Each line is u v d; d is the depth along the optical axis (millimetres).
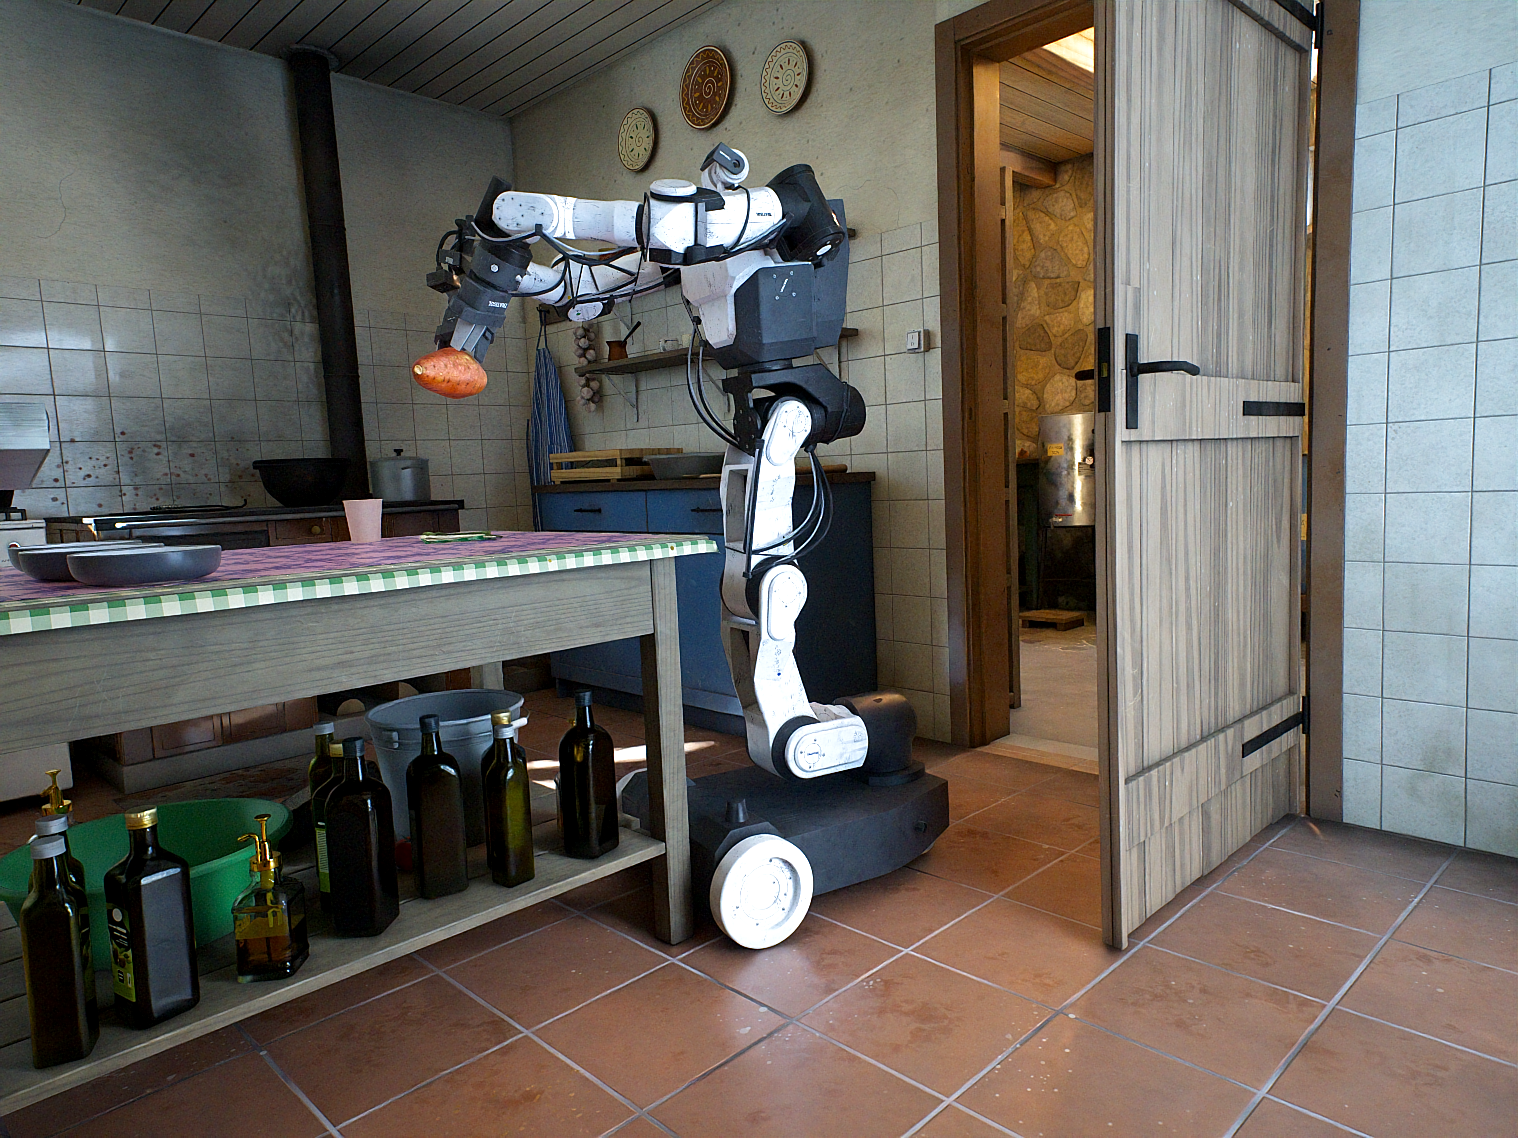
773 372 2025
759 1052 1517
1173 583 1900
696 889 1920
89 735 1213
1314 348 2279
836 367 3285
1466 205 2074
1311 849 2200
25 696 1169
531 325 4563
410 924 1555
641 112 3826
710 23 3552
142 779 3015
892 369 3134
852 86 3137
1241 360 2086
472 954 1873
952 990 1669
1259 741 2185
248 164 3770
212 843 1764
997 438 3078
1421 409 2159
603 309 2182
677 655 1842
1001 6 2741
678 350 3513
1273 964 1720
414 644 1490
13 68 3290
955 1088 1413
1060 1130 1320
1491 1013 1563
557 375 4350
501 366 4524
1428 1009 1576
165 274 3593
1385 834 2271
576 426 4393
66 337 3401
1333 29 2199
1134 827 1780
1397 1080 1406
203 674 1294
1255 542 2185
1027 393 5809
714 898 1800
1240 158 2031
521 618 1615
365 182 4071
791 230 1818
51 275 3369
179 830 1760
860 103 3122
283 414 3881
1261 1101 1368
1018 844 2283
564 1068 1502
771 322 1966
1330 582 2303
